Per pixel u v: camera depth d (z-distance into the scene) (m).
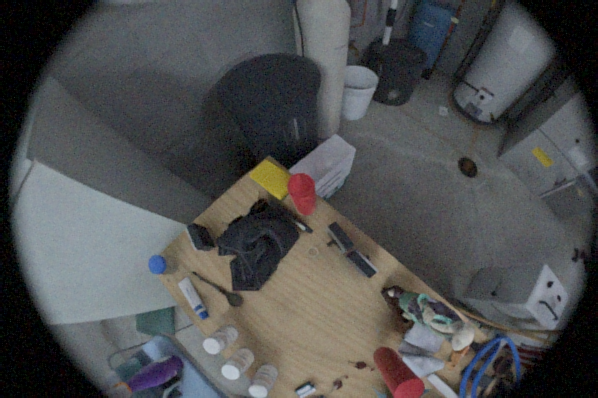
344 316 0.442
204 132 0.992
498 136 1.507
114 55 0.421
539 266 0.628
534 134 0.986
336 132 1.510
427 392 0.337
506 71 0.963
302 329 0.436
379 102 1.656
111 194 0.330
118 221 0.373
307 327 0.437
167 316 1.122
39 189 0.181
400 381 0.225
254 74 0.726
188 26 0.535
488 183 1.351
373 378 0.374
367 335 0.420
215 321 0.448
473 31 1.219
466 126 1.555
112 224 0.362
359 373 0.383
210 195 1.417
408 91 1.485
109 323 1.095
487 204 1.292
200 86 0.780
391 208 1.337
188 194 0.945
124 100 0.564
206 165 1.178
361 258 0.423
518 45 0.743
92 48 0.344
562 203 1.059
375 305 0.446
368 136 1.550
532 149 1.070
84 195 0.268
